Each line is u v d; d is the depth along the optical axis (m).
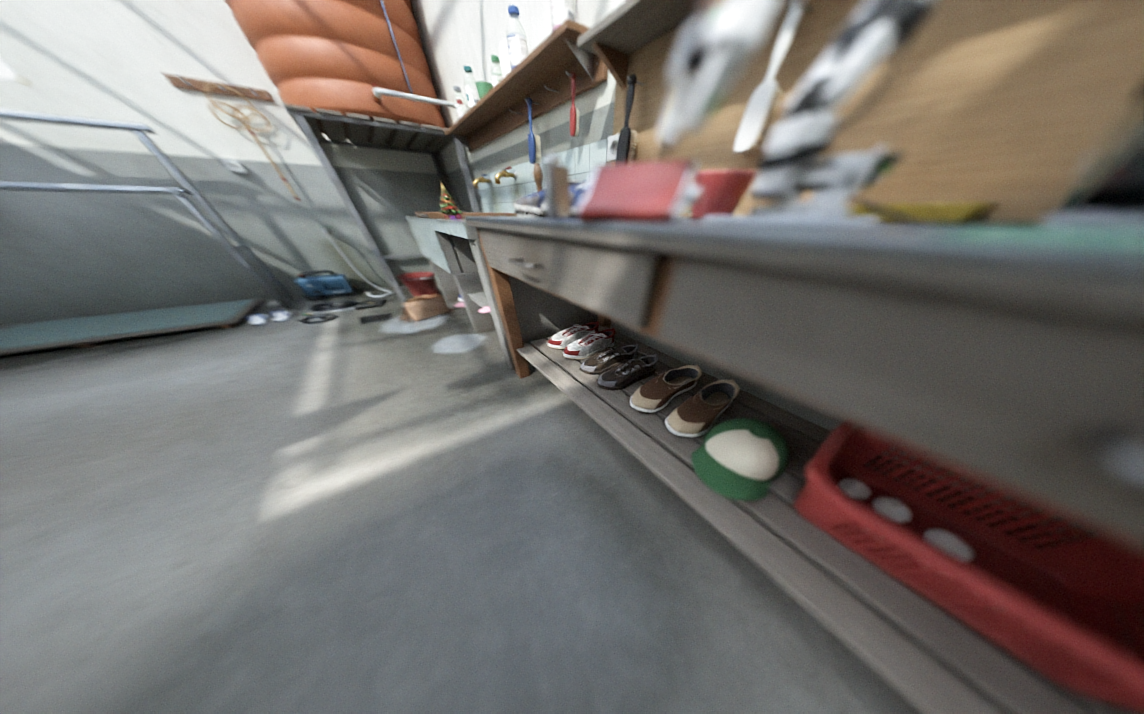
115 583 0.538
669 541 0.614
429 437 0.892
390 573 0.556
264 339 1.561
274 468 0.780
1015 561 0.426
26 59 1.268
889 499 0.494
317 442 0.869
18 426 0.924
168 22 1.383
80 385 1.142
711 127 0.612
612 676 0.434
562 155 1.057
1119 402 0.123
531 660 0.449
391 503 0.689
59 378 1.188
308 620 0.491
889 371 0.182
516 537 0.619
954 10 0.345
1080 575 0.389
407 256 2.536
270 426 0.932
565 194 0.477
